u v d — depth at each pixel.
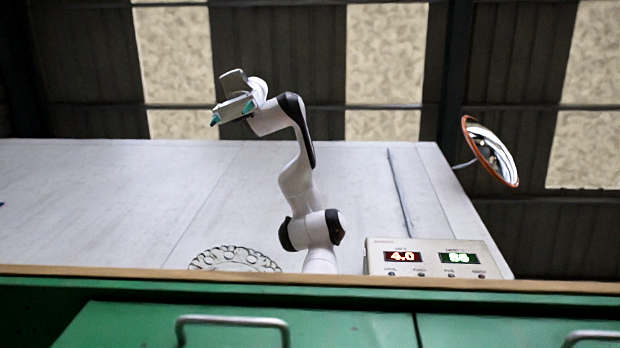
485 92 5.461
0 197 2.133
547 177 5.786
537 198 5.763
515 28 5.168
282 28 5.363
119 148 2.781
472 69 5.359
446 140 5.157
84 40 5.597
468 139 2.049
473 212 1.910
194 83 5.711
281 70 5.539
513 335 0.475
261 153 2.651
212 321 0.451
